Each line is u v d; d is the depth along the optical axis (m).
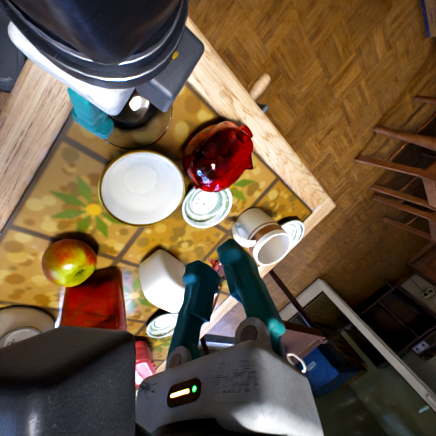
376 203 1.884
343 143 1.375
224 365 0.090
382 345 1.743
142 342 0.584
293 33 0.933
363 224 1.999
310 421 0.089
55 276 0.329
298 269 2.026
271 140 0.411
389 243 2.412
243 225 0.464
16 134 0.276
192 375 0.097
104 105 0.112
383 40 1.095
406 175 1.810
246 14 0.840
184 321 0.149
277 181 0.472
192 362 0.103
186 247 0.483
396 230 2.298
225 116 0.357
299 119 1.171
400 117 1.425
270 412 0.074
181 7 0.088
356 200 1.757
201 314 0.151
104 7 0.056
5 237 0.339
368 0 0.969
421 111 1.462
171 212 0.363
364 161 1.431
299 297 2.287
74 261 0.333
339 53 1.051
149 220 0.362
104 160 0.329
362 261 2.422
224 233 0.501
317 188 0.528
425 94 1.392
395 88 1.283
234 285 0.138
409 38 1.140
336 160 1.435
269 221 0.443
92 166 0.327
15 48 0.515
